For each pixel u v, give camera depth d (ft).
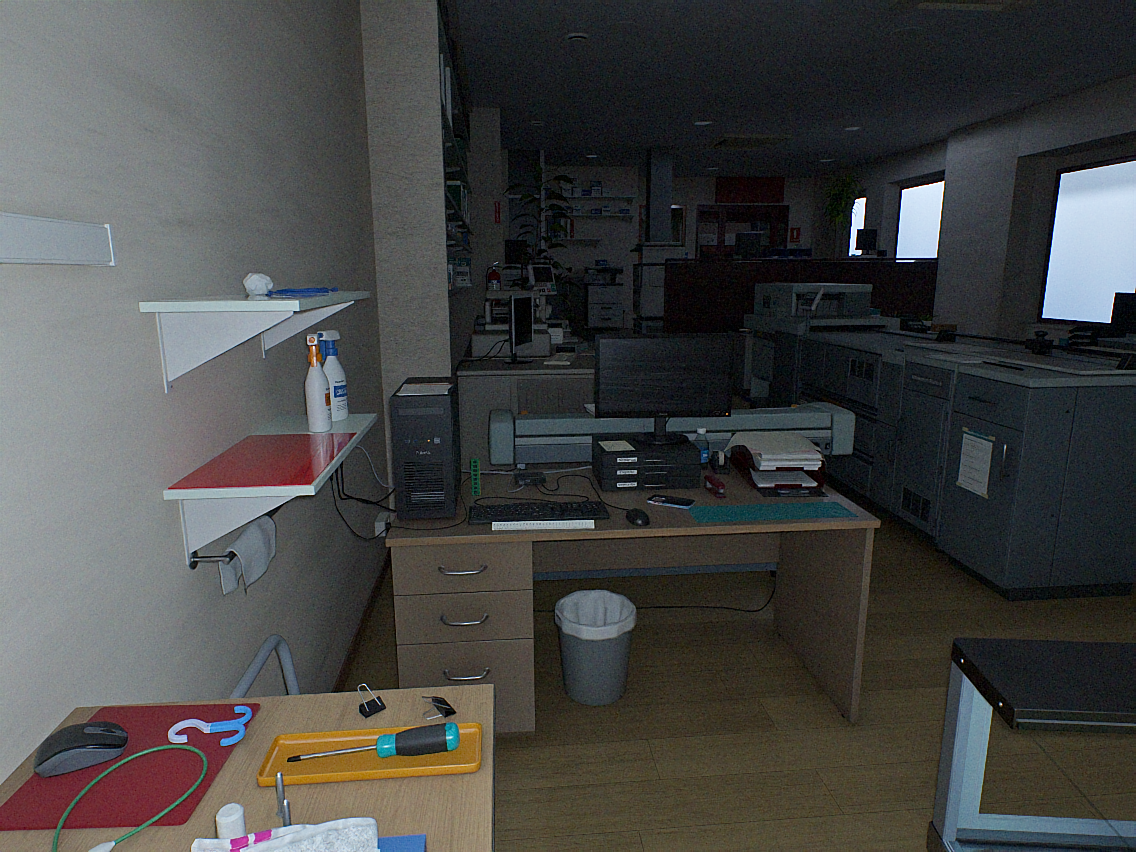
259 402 5.965
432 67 11.197
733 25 17.194
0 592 2.856
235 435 5.410
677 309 30.814
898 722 7.893
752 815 6.553
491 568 7.046
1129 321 20.111
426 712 3.256
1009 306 27.678
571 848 6.188
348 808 2.677
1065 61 20.298
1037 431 10.160
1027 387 10.115
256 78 6.086
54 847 2.467
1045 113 25.102
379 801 2.712
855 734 7.692
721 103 25.115
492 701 3.343
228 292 5.340
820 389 16.479
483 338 14.323
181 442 4.498
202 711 3.255
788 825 6.432
